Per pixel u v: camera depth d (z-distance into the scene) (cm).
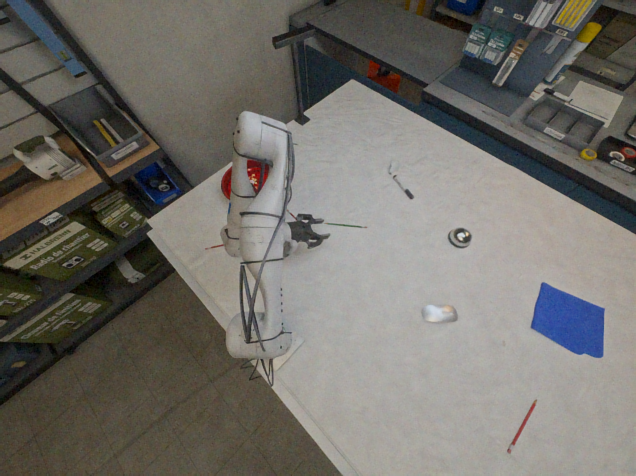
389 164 108.9
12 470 133.0
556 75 120.6
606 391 70.8
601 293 83.0
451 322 79.6
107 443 137.6
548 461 64.2
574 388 71.2
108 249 130.6
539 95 121.7
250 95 176.2
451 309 79.4
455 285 84.9
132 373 152.6
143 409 144.3
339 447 66.1
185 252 91.6
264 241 46.7
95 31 104.1
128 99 127.1
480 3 234.3
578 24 88.8
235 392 147.4
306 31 89.3
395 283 85.5
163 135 151.0
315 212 98.5
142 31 114.5
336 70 160.7
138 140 107.7
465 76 128.6
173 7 116.9
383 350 76.3
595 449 65.2
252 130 46.0
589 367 73.5
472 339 77.3
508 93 122.2
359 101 127.7
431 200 100.3
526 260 88.5
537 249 90.3
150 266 164.1
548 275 86.0
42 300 120.8
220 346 158.6
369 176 106.1
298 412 69.8
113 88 115.3
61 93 106.2
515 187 102.6
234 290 85.1
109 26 106.1
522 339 77.1
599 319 78.9
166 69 130.6
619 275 85.6
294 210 99.1
